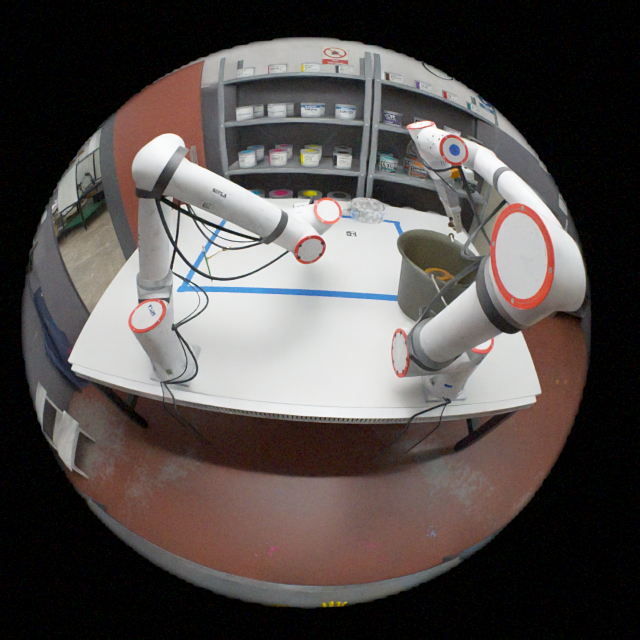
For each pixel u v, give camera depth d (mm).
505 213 215
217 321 887
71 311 1360
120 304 944
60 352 1145
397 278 1051
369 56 766
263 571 792
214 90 1275
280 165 1527
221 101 1109
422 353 512
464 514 933
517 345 821
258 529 974
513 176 314
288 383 740
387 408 691
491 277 268
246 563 820
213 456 1225
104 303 950
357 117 1468
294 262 1105
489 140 1291
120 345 805
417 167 1418
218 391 716
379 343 834
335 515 1036
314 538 950
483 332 332
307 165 1514
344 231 1287
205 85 1213
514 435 1210
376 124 1203
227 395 709
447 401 659
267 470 1195
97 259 2504
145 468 1116
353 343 834
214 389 719
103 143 1225
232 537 926
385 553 857
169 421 1333
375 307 939
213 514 1005
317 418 692
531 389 684
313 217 679
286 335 852
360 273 1064
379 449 1269
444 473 1138
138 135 1280
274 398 709
